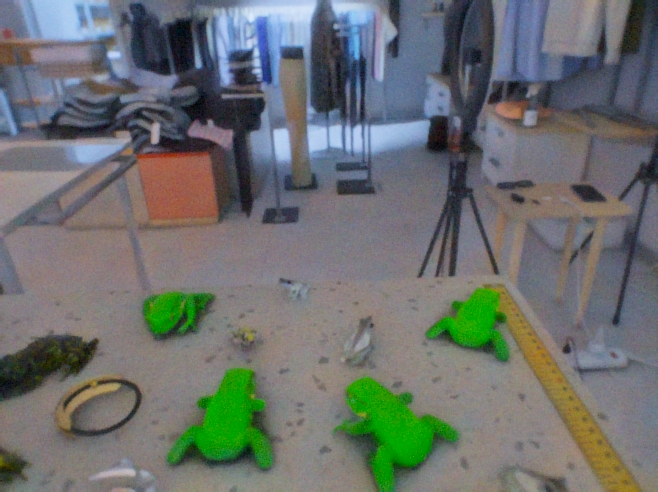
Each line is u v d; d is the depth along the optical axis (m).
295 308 0.493
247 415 0.339
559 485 0.277
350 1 5.110
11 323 0.491
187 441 0.330
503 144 3.024
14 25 5.203
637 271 2.283
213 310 0.496
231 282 2.345
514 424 0.349
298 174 3.459
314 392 0.384
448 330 0.433
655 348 1.794
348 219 2.985
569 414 0.354
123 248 2.740
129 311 0.501
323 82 3.863
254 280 2.354
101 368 0.422
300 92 3.229
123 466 0.330
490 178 3.287
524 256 2.463
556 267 2.351
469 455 0.326
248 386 0.357
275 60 4.843
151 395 0.390
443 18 5.189
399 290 0.516
